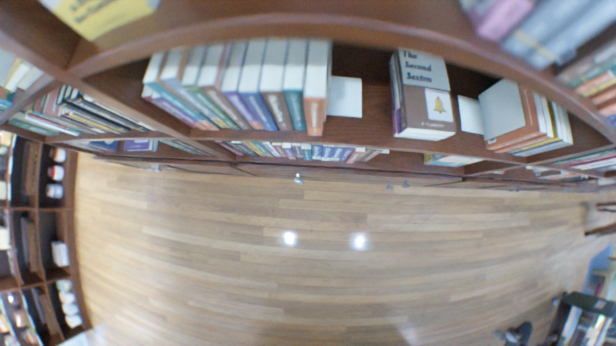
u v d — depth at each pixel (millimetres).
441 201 1297
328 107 439
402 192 1304
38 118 249
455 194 1303
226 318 1206
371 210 1291
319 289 1238
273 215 1286
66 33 96
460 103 444
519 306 1190
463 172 753
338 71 452
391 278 1245
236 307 1218
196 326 1193
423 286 1236
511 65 117
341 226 1280
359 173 781
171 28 117
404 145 435
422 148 435
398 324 1207
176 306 1206
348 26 122
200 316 1203
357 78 447
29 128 308
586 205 1284
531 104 279
